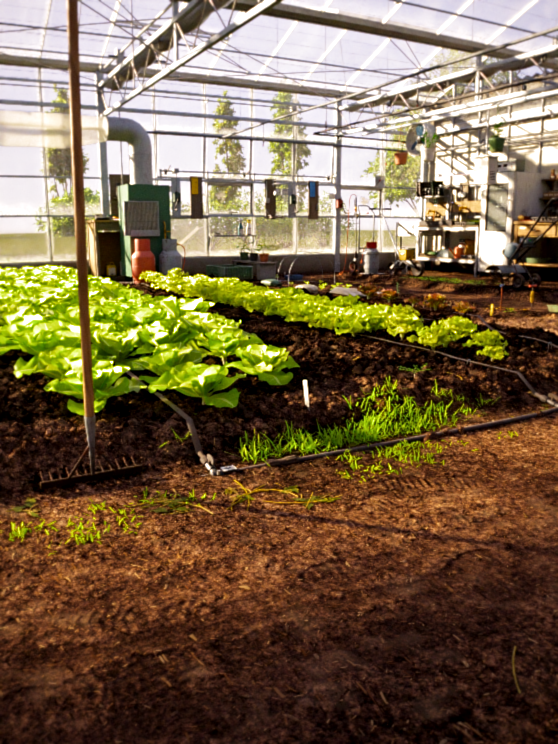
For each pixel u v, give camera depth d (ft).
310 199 34.609
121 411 7.605
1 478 5.899
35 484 5.983
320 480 6.140
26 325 10.772
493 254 30.741
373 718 3.116
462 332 11.714
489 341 10.787
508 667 3.463
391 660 3.547
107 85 27.874
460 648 3.641
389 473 6.267
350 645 3.688
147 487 5.991
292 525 5.223
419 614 3.987
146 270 25.959
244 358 8.842
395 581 4.368
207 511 5.484
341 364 9.747
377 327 12.657
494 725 3.049
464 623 3.882
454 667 3.477
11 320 11.368
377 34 22.948
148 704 3.215
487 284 24.323
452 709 3.168
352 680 3.385
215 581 4.380
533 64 23.749
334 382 8.728
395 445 7.076
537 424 7.848
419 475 6.263
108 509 5.501
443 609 4.036
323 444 7.162
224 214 32.619
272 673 3.453
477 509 5.480
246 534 5.067
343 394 8.287
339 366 9.721
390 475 6.247
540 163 31.088
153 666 3.512
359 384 8.746
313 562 4.628
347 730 3.039
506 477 6.204
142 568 4.543
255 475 6.305
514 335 11.505
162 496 5.757
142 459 6.535
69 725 3.061
